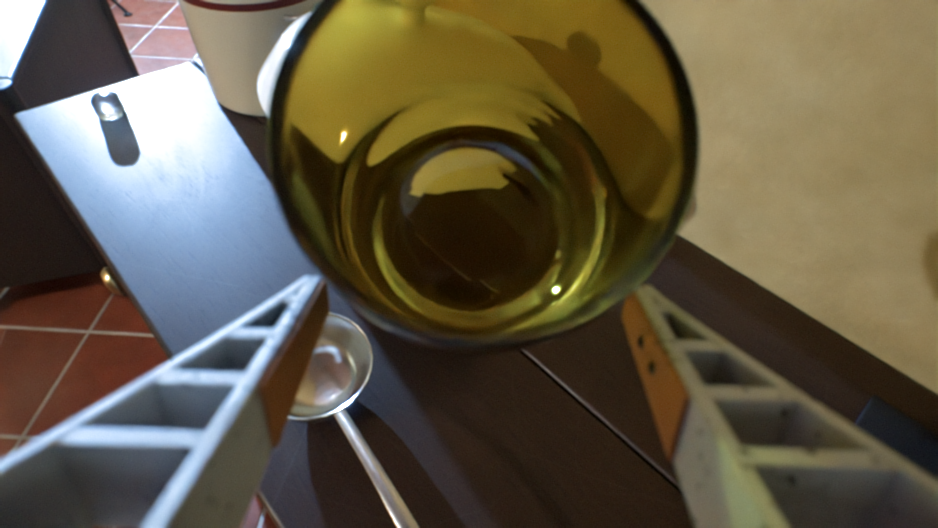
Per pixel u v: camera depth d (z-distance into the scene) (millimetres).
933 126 359
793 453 76
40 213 1337
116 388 1395
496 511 361
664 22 460
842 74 383
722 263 534
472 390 421
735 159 472
